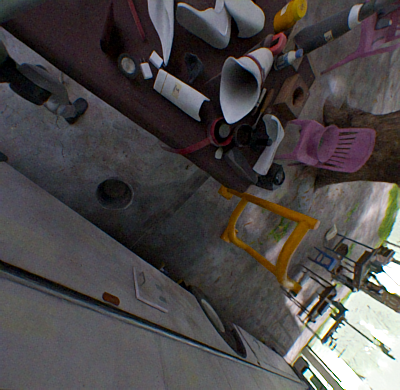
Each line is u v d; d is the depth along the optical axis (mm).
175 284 1507
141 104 576
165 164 1535
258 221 2516
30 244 562
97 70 494
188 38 576
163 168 1539
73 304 534
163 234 1785
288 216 1259
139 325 705
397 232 7372
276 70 789
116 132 1270
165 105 613
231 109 557
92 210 1375
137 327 701
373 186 4411
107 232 1494
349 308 8829
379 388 9086
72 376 397
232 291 2840
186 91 563
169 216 1741
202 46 605
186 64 594
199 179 1757
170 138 660
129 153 1362
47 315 448
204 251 2177
